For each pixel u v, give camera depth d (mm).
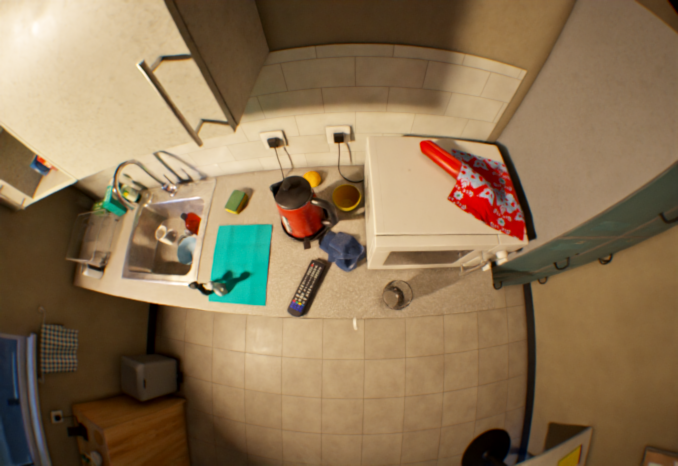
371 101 621
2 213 391
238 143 794
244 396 1446
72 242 908
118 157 355
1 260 387
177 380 1464
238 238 866
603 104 220
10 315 404
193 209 1052
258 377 1494
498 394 1269
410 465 1161
